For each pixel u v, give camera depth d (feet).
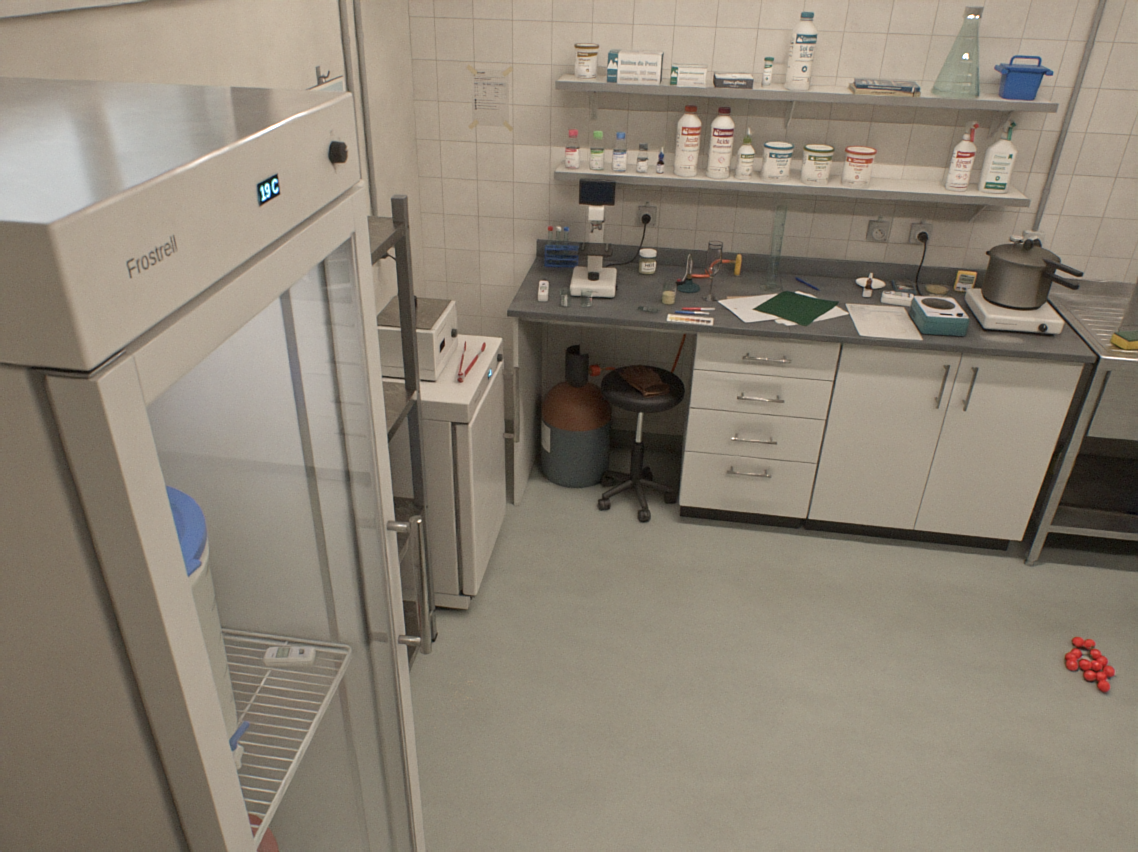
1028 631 9.869
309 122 3.379
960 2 9.707
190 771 3.027
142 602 2.640
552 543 11.131
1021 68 9.453
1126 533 10.450
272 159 3.109
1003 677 9.245
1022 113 10.156
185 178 2.583
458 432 8.706
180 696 2.833
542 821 7.653
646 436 13.080
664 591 10.360
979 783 8.076
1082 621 10.029
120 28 5.422
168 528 2.646
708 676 9.186
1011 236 10.050
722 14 10.144
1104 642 9.734
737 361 10.210
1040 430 10.037
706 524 11.550
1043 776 8.154
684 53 10.414
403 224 7.182
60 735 3.046
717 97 10.599
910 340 9.657
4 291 2.161
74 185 2.358
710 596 10.297
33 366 2.285
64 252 2.105
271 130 3.084
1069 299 10.925
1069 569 10.858
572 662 9.327
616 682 9.090
